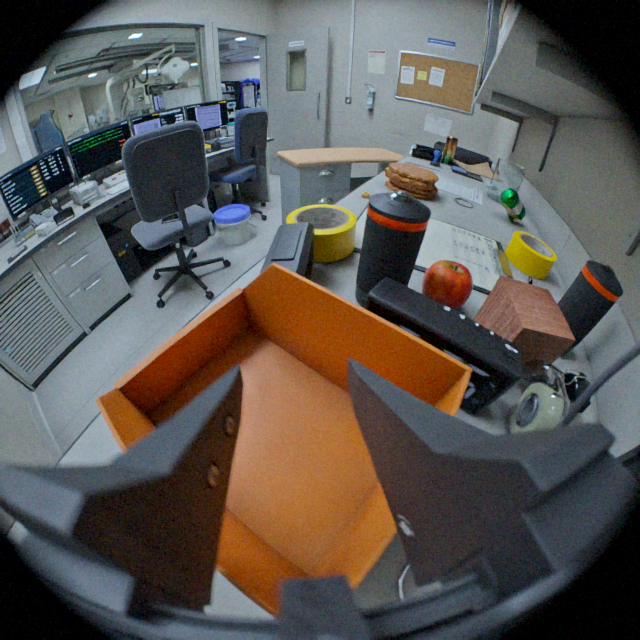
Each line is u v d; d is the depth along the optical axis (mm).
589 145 292
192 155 1019
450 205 580
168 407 210
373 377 81
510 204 509
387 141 2589
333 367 216
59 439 870
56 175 1054
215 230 2254
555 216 455
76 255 1112
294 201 1522
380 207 215
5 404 633
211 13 1291
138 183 901
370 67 2008
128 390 173
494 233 490
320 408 218
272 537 143
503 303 224
